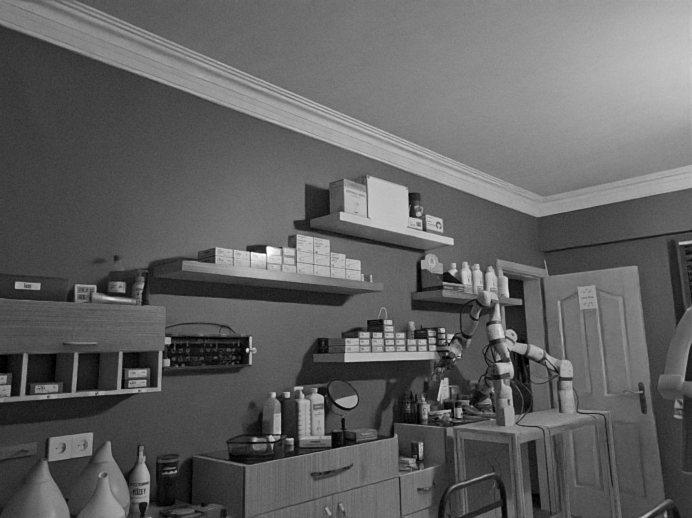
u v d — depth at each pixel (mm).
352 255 3296
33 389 1862
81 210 2199
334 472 2397
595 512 4566
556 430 3052
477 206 4431
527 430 2821
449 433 3089
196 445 2417
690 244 4354
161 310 2181
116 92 2370
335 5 2216
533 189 4787
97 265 2214
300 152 3101
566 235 4982
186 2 2183
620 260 4736
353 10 2250
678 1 2253
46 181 2121
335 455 2459
